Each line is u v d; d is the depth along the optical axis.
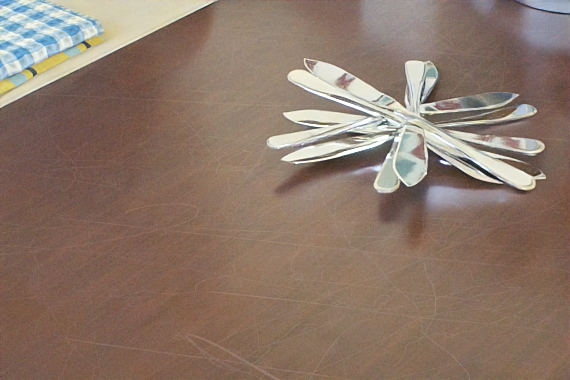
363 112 0.722
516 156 0.658
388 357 0.524
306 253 0.600
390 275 0.576
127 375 0.534
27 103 0.785
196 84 0.781
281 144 0.661
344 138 0.697
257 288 0.579
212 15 0.878
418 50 0.788
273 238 0.615
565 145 0.663
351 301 0.562
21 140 0.741
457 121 0.688
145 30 0.866
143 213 0.651
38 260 0.622
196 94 0.769
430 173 0.653
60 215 0.659
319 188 0.653
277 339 0.544
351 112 0.724
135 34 0.862
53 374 0.540
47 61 0.827
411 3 0.856
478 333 0.532
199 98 0.763
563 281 0.557
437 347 0.526
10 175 0.704
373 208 0.629
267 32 0.840
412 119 0.658
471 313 0.544
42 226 0.651
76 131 0.743
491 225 0.603
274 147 0.660
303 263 0.593
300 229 0.620
